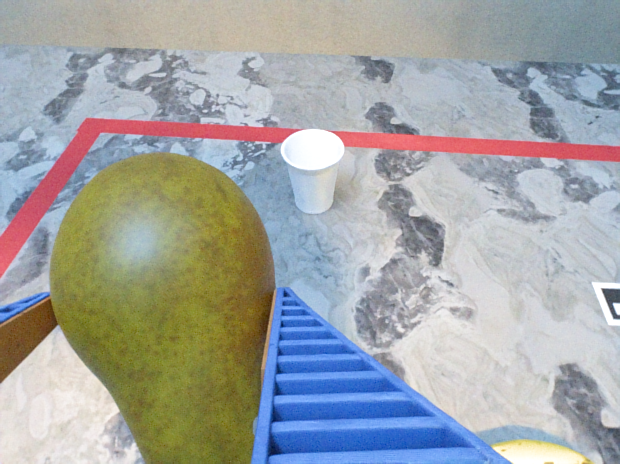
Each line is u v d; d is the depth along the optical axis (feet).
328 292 1.597
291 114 2.306
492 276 1.630
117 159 2.095
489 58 3.086
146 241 0.404
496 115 2.271
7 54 2.767
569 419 1.300
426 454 0.217
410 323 1.511
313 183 1.693
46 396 1.370
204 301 0.414
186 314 0.407
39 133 2.236
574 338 1.466
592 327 1.490
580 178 1.959
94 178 0.462
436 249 1.716
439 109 2.313
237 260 0.439
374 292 1.594
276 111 2.325
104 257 0.400
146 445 0.421
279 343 0.348
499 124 2.221
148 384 0.407
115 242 0.402
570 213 1.825
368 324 1.512
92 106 2.383
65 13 3.105
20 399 1.365
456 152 2.086
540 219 1.807
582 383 1.368
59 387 1.387
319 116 2.290
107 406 1.347
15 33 3.245
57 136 2.218
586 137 2.143
